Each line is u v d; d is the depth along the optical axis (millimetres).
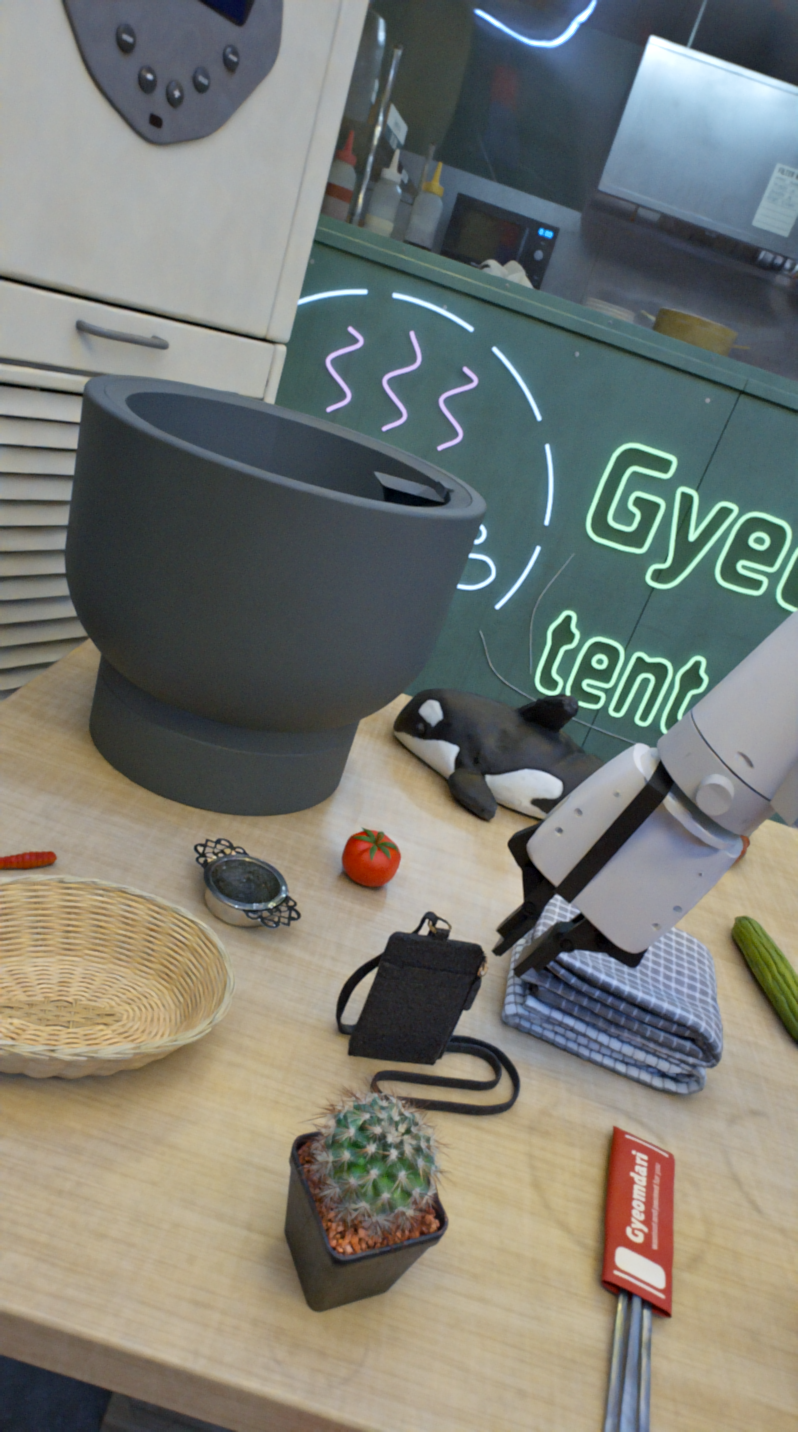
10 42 835
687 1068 705
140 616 750
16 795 801
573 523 1820
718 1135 696
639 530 1809
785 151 3314
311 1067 631
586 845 539
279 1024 658
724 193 3389
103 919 650
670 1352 524
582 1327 521
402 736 1128
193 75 978
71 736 916
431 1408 457
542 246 3938
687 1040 701
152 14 915
